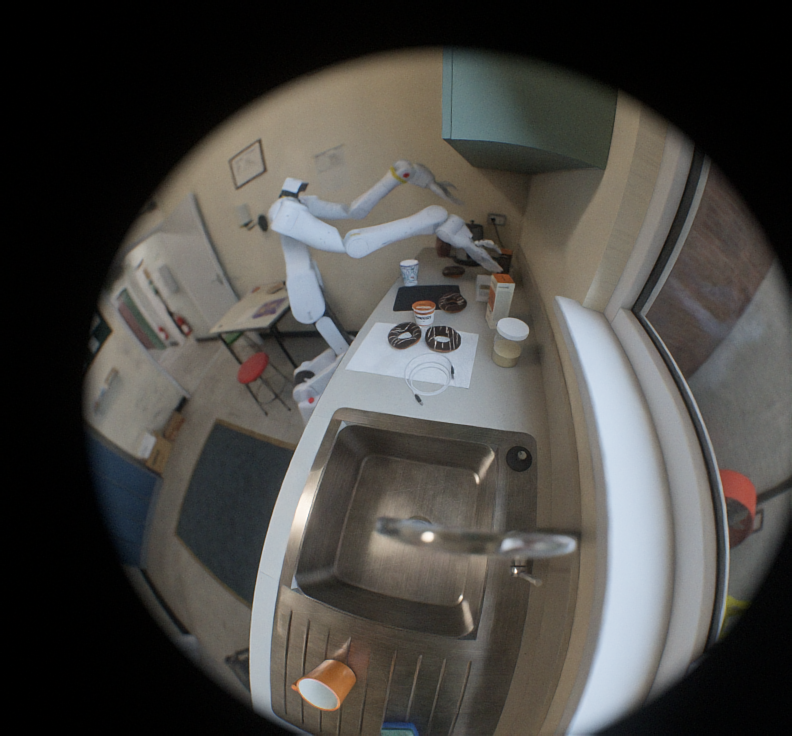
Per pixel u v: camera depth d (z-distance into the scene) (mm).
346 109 385
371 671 199
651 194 154
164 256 833
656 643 73
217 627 472
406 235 628
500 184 823
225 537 933
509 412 529
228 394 1667
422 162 752
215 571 755
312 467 436
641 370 274
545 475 440
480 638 255
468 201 946
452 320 734
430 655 233
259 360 1270
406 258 1327
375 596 386
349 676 172
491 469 487
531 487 424
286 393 1674
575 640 176
